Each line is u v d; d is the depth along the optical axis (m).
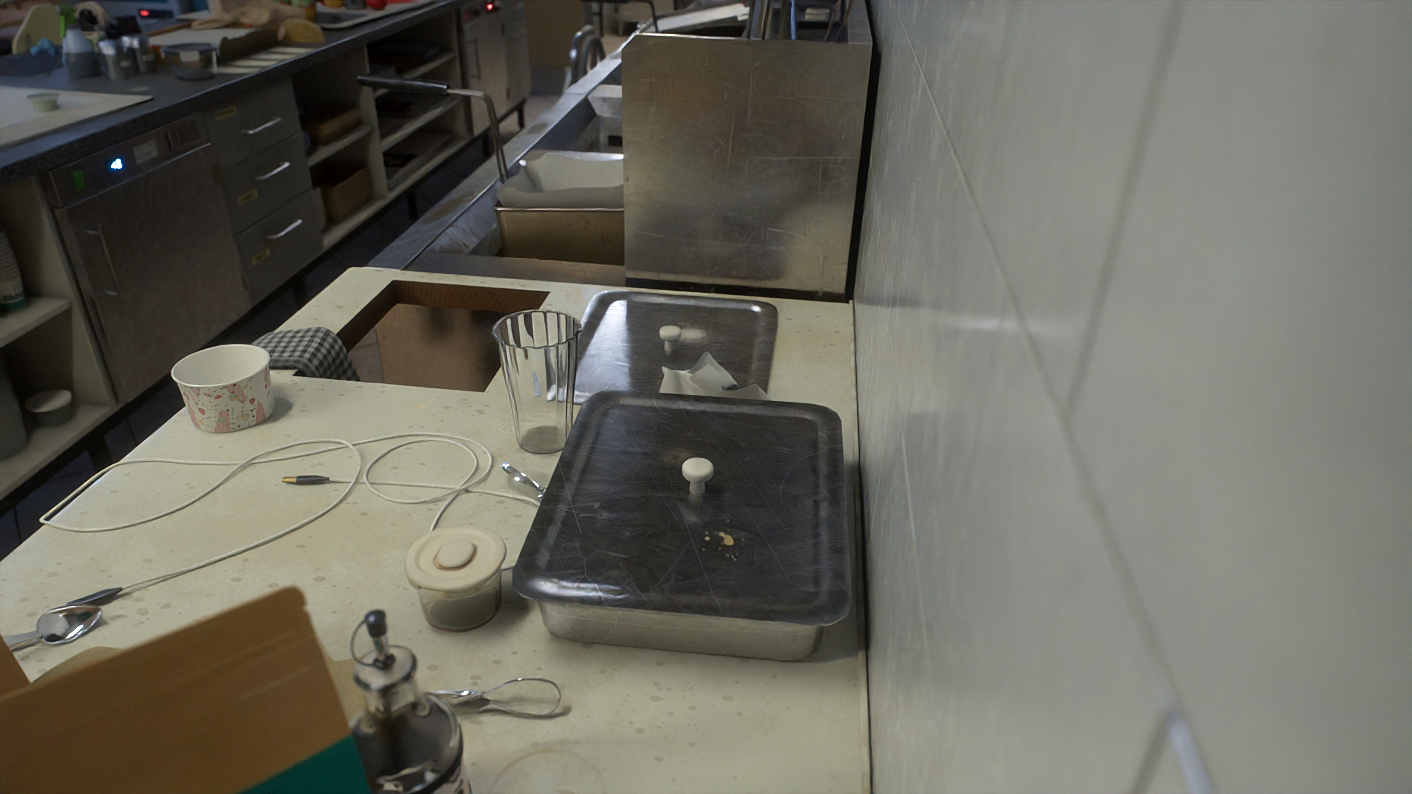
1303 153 0.150
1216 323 0.177
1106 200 0.248
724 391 0.973
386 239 4.030
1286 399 0.149
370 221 3.711
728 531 0.783
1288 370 0.149
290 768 0.442
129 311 2.331
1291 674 0.141
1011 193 0.365
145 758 0.407
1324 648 0.133
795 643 0.718
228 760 0.425
